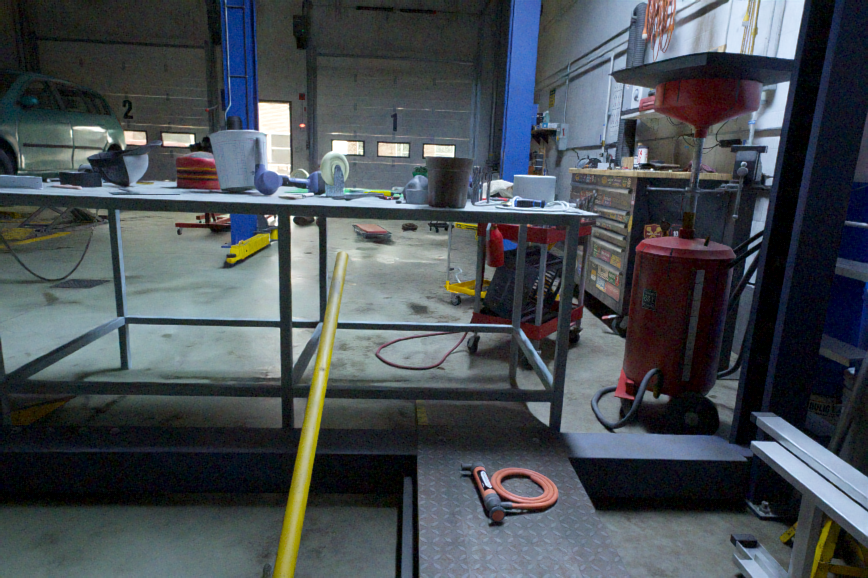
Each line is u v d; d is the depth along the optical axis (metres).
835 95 1.575
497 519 1.426
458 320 3.905
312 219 9.273
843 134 1.600
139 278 4.804
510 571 1.263
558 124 7.309
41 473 1.721
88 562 1.494
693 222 2.340
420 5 10.458
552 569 1.275
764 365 1.915
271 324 2.780
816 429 1.858
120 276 2.698
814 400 2.239
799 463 1.376
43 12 10.238
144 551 1.539
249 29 6.194
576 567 1.285
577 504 1.523
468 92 10.763
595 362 3.168
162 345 3.167
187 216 9.618
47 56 10.336
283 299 1.902
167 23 10.353
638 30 4.656
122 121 10.624
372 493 1.784
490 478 1.630
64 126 7.321
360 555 1.551
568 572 1.268
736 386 2.900
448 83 10.713
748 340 1.887
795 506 1.844
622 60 5.429
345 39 10.531
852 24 1.537
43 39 10.248
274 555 1.539
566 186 7.226
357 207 1.725
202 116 10.661
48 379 2.649
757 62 1.956
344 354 3.133
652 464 1.802
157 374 2.753
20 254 5.647
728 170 3.562
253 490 1.764
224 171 2.026
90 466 1.723
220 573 1.468
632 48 4.809
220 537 1.603
